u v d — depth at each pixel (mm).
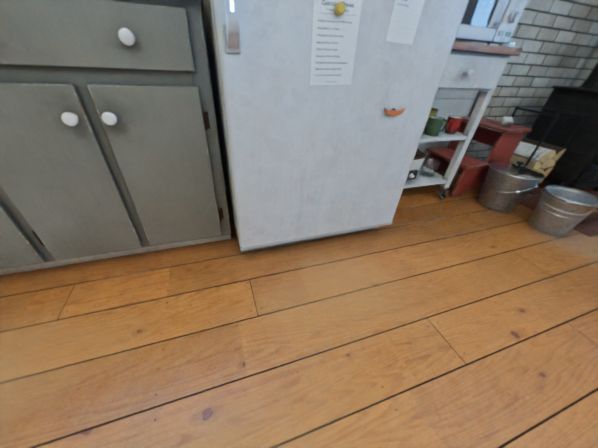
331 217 1051
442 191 1635
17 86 611
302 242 1201
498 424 630
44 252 883
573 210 1261
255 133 745
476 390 694
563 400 685
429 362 752
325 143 841
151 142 777
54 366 687
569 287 1046
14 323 783
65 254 893
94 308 842
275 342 778
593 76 1635
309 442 581
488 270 1106
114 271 984
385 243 1229
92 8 578
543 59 1815
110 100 685
